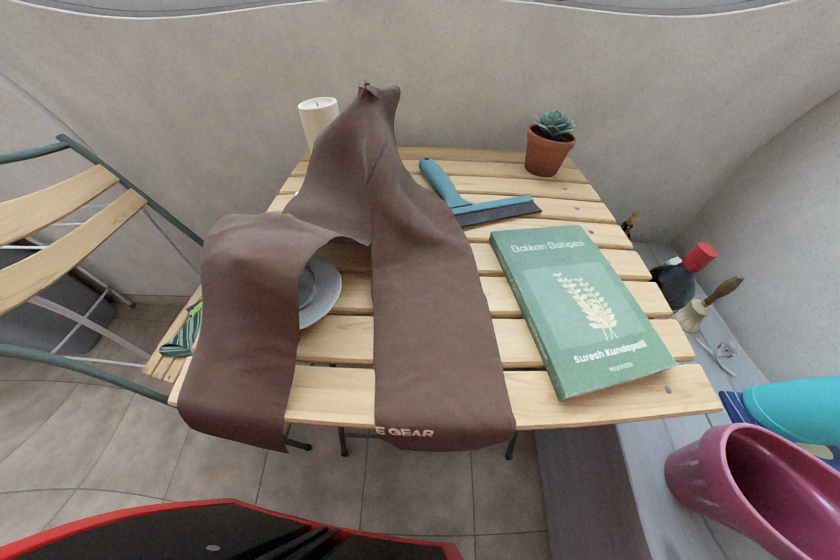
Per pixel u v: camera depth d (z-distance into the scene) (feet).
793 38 1.165
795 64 1.235
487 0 1.118
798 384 1.131
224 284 0.685
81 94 1.422
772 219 1.512
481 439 0.704
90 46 1.243
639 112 1.483
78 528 0.915
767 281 1.538
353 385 0.754
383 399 0.719
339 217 1.018
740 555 0.951
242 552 1.022
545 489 2.168
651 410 0.683
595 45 1.225
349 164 1.044
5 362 3.040
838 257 1.288
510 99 1.532
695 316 1.594
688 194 1.932
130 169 1.874
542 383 0.751
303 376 0.768
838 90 1.334
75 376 2.915
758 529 0.754
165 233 2.503
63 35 1.221
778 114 1.403
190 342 1.661
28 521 2.078
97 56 1.274
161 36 1.205
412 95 1.546
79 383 2.862
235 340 0.717
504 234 1.071
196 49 1.264
